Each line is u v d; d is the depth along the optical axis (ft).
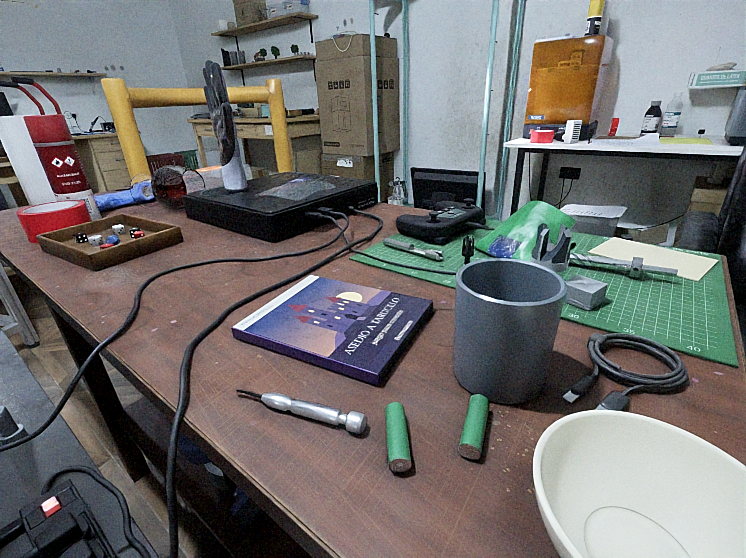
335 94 9.054
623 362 1.080
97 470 1.723
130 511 3.211
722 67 5.683
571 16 6.911
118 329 1.310
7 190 11.796
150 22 13.769
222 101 2.311
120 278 1.765
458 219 2.023
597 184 7.623
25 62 11.455
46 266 1.943
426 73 8.977
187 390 1.049
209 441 0.888
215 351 1.210
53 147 2.413
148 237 2.025
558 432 0.688
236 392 1.033
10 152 2.816
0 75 11.047
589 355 1.115
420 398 0.984
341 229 2.106
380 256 1.852
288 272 1.749
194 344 1.230
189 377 1.099
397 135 9.834
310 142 12.167
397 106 9.546
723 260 1.674
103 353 1.310
